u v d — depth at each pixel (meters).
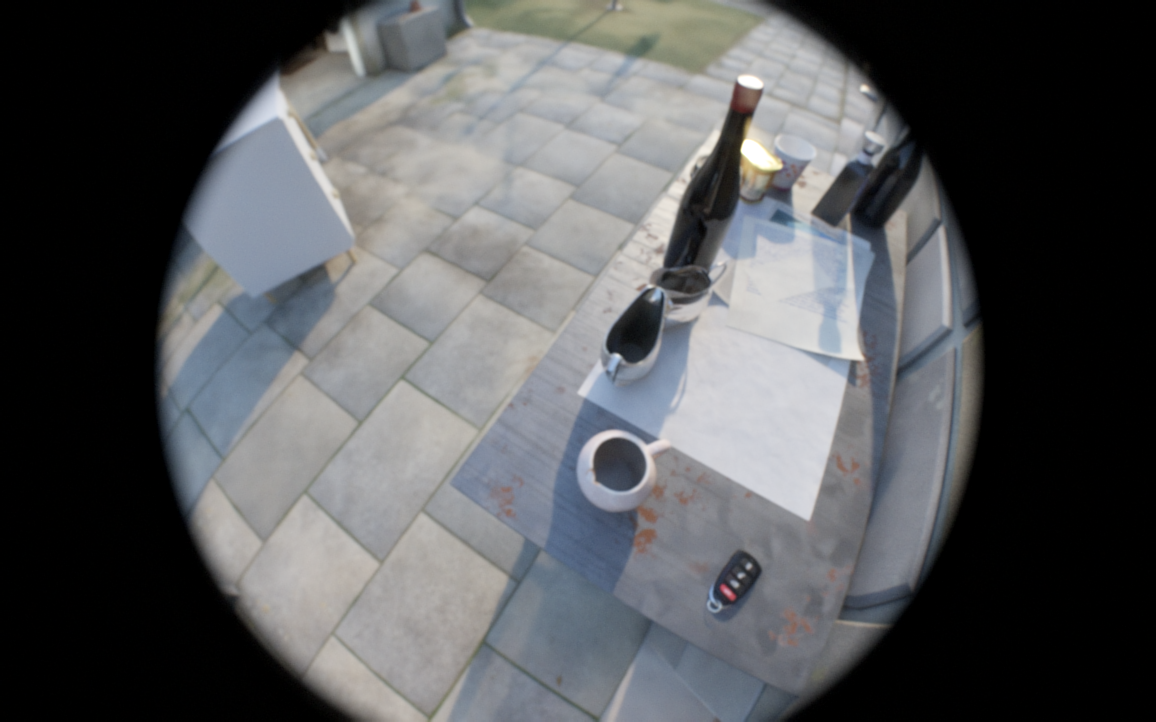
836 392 0.496
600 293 0.581
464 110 2.363
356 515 1.152
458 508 1.168
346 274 1.652
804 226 0.658
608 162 2.035
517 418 0.482
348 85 2.709
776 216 0.670
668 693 0.915
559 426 0.477
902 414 0.462
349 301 1.575
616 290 0.583
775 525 0.415
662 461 0.454
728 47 3.034
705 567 0.396
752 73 2.729
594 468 0.443
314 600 1.021
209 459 1.226
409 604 1.030
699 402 0.491
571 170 1.998
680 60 2.795
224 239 1.202
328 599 1.025
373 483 1.203
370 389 1.370
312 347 1.463
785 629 0.360
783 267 0.605
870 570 0.369
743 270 0.601
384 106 2.452
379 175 2.024
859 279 0.597
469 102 2.423
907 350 0.515
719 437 0.468
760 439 0.466
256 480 1.197
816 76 2.829
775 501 0.428
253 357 1.443
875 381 0.503
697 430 0.473
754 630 0.362
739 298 0.573
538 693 0.921
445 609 1.026
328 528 1.129
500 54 2.864
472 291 1.591
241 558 1.063
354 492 1.188
